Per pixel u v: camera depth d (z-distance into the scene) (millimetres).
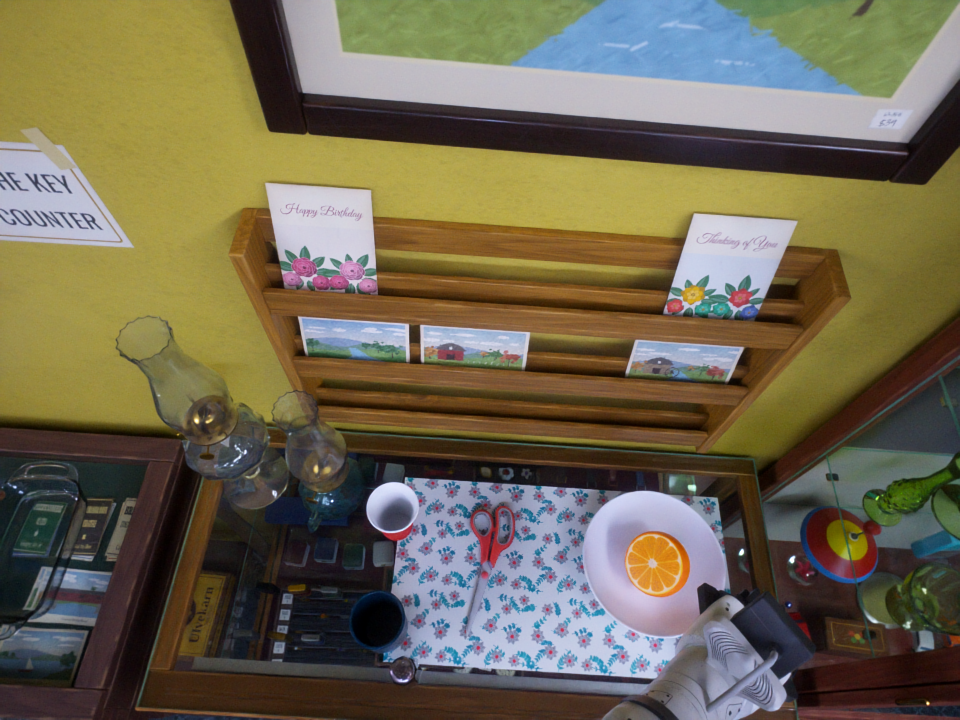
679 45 475
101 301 837
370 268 687
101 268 773
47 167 629
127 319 873
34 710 946
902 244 663
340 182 627
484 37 478
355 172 615
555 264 721
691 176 597
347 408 955
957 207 614
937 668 745
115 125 580
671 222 652
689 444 993
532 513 1082
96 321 882
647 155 551
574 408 959
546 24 466
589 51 483
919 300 744
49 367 1012
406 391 1021
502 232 662
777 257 661
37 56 521
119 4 479
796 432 1079
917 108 512
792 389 948
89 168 628
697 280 683
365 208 639
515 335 804
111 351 955
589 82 506
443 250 690
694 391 839
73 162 621
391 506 1046
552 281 749
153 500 1112
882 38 462
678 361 824
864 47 469
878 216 629
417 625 985
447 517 1072
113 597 1029
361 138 552
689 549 1052
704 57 483
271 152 598
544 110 532
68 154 612
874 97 505
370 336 813
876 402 891
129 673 1041
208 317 857
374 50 492
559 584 1026
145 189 650
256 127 573
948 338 763
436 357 834
